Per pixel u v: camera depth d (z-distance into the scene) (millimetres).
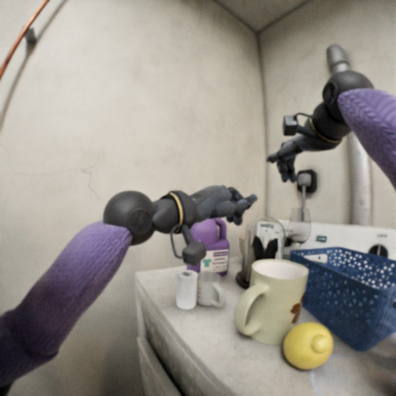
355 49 537
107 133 521
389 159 95
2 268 300
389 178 102
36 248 379
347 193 648
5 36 240
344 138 660
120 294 531
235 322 204
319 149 229
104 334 475
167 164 657
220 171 818
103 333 474
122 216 171
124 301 537
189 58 717
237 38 958
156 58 616
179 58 684
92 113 485
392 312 141
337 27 584
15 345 75
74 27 393
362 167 529
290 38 867
